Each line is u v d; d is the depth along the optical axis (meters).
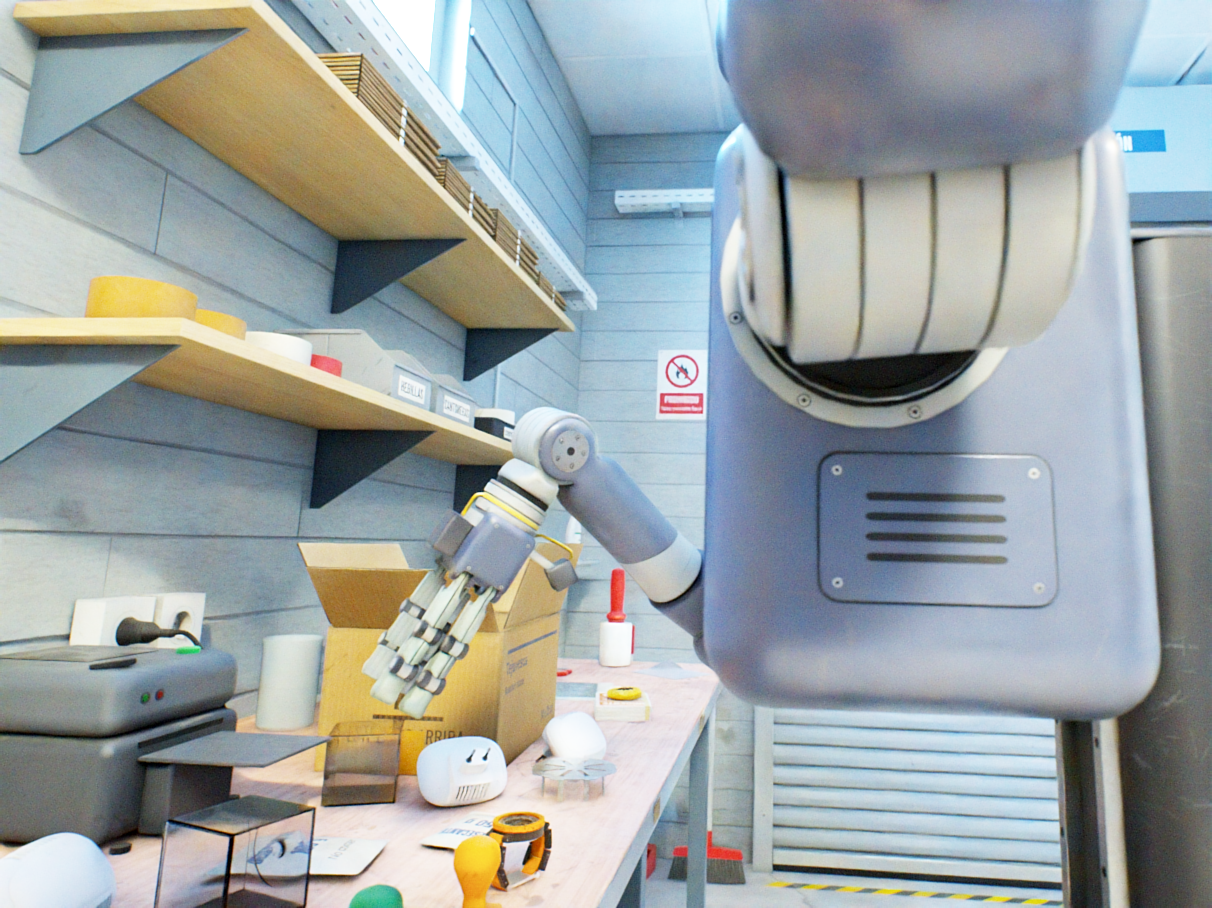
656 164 3.738
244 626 1.398
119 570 1.137
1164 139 3.106
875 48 0.182
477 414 2.101
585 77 3.335
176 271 1.240
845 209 0.230
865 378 0.348
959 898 2.901
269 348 1.139
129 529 1.154
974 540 0.332
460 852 0.622
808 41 0.189
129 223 1.152
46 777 0.791
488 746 1.001
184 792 0.847
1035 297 0.243
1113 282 0.351
